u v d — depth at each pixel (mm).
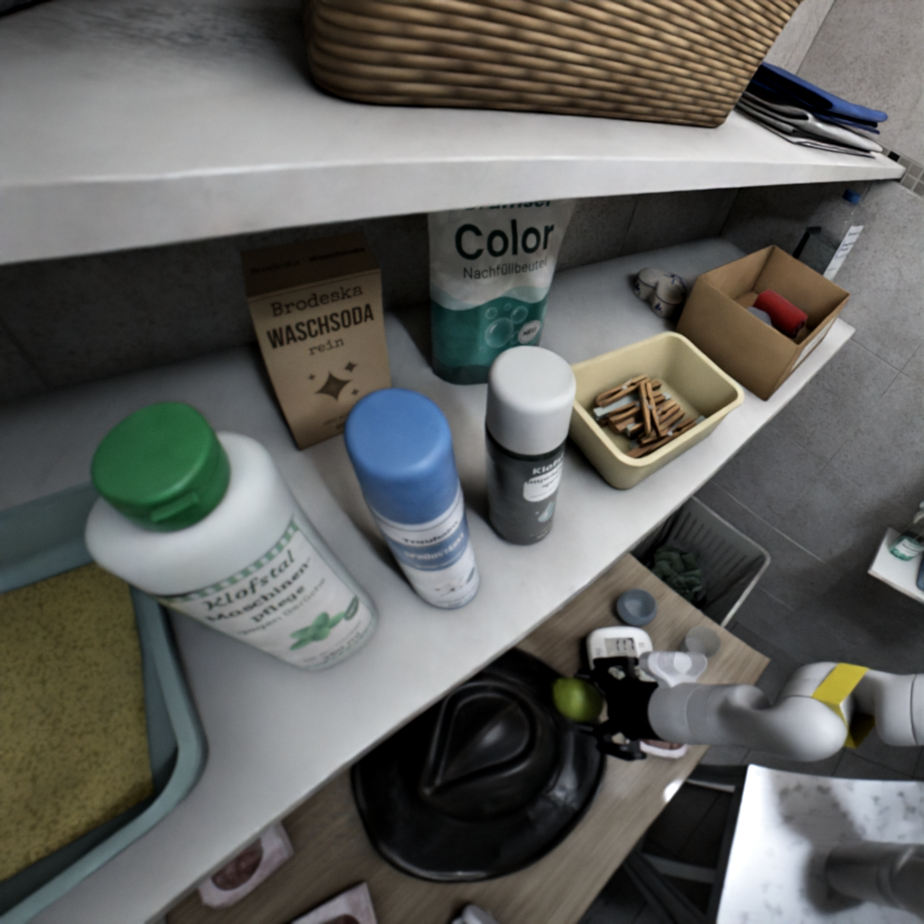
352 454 100
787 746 183
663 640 496
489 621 176
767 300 723
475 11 129
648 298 643
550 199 169
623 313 591
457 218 295
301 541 72
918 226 821
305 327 169
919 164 808
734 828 218
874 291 868
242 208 54
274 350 145
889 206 838
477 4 128
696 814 455
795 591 1061
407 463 115
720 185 288
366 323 221
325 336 187
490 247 323
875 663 991
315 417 184
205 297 141
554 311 517
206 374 132
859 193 858
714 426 445
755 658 527
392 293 352
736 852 181
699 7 237
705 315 582
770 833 219
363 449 104
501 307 346
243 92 66
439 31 120
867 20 812
